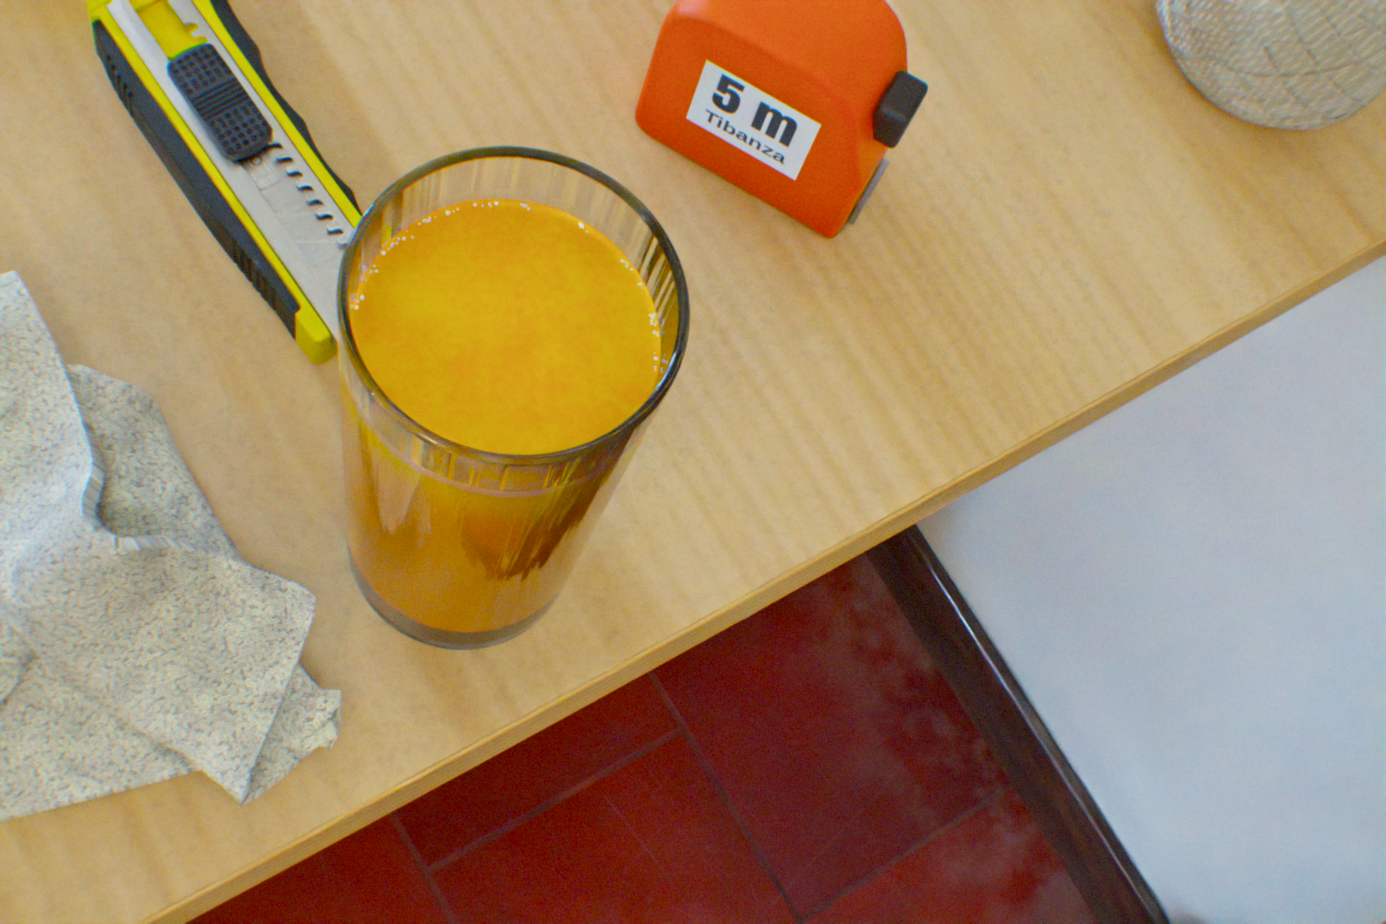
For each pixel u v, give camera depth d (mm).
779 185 542
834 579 1332
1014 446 542
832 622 1320
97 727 458
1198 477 965
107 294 505
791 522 519
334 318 497
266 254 500
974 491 1184
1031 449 559
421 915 1192
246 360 506
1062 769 1226
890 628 1327
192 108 510
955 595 1258
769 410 530
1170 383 951
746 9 497
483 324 384
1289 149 602
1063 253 569
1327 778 976
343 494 497
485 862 1212
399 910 1190
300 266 500
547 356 384
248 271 507
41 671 460
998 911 1265
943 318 552
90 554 430
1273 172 597
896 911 1252
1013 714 1247
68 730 456
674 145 551
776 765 1274
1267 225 589
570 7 568
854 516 523
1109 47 603
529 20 564
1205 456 951
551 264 392
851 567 1338
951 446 537
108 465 460
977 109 583
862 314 548
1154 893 1205
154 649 450
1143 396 977
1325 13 542
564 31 565
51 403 457
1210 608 1007
